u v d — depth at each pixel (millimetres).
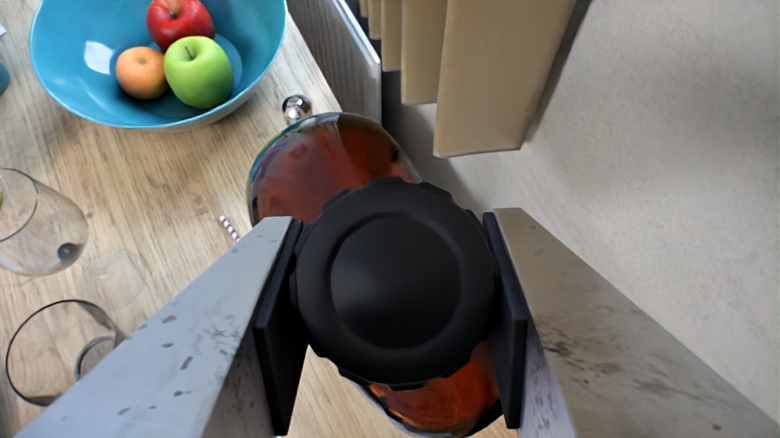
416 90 529
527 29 377
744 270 360
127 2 680
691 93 339
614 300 74
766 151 308
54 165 641
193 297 79
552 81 474
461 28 368
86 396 62
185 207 625
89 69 643
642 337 67
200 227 616
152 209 623
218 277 84
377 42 890
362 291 78
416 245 79
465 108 456
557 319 70
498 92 442
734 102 313
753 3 278
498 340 88
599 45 399
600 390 59
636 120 396
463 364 80
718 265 381
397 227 80
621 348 65
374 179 82
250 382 73
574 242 559
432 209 80
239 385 69
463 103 449
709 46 313
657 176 400
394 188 81
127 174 639
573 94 454
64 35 627
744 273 361
